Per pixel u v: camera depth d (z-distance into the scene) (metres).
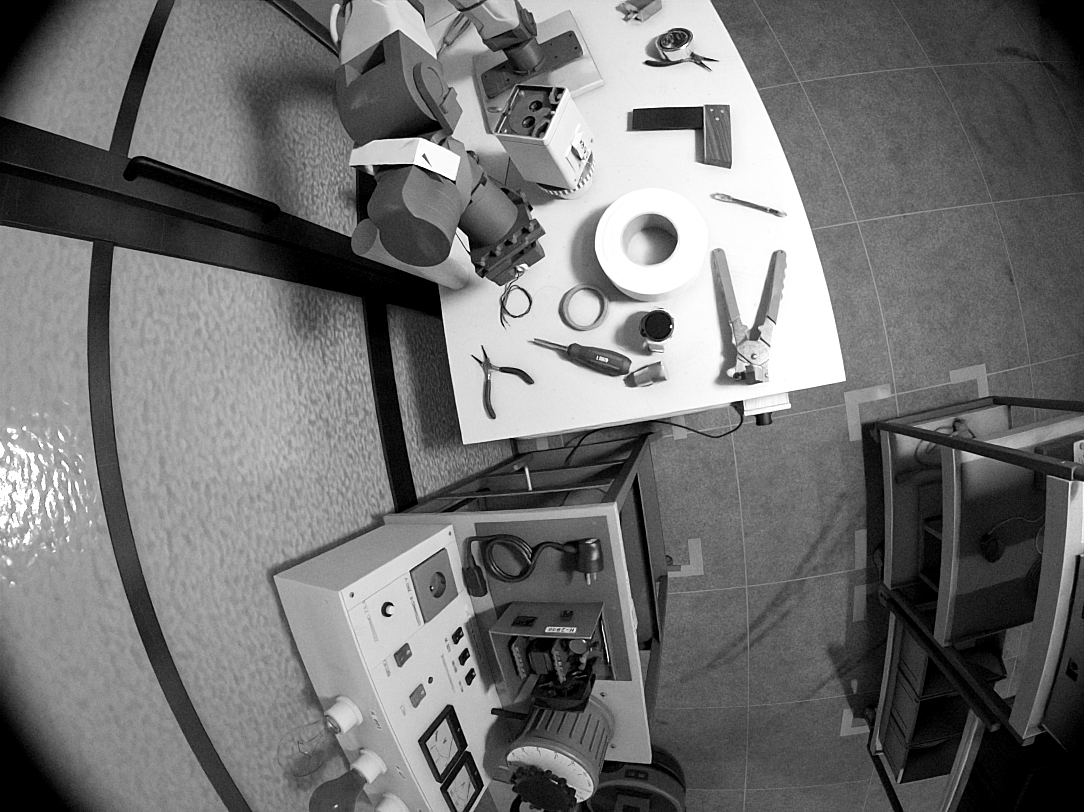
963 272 0.825
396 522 0.605
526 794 0.373
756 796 1.088
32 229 0.203
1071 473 0.268
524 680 0.495
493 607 0.547
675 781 1.090
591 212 0.543
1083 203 0.593
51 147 0.204
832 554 1.024
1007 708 0.324
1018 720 0.282
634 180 0.517
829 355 0.438
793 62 0.960
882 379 0.957
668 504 1.218
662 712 1.239
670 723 1.227
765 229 0.458
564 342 0.568
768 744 1.083
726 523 1.152
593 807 1.130
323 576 0.387
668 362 0.517
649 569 0.802
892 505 0.822
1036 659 0.282
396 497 0.758
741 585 1.135
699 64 0.463
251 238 0.502
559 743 0.400
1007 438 0.501
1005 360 0.782
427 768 0.363
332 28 0.192
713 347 0.494
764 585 1.107
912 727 0.642
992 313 0.793
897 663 0.794
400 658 0.385
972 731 0.395
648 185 0.511
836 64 0.903
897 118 0.852
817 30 0.906
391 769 0.350
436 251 0.266
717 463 1.158
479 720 0.490
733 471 1.141
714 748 1.162
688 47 0.442
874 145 0.898
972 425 0.726
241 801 0.276
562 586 0.502
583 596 0.492
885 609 0.948
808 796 1.004
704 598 1.181
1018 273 0.740
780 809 1.045
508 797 1.538
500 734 0.528
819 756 1.003
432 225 0.240
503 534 0.526
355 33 0.188
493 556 0.538
